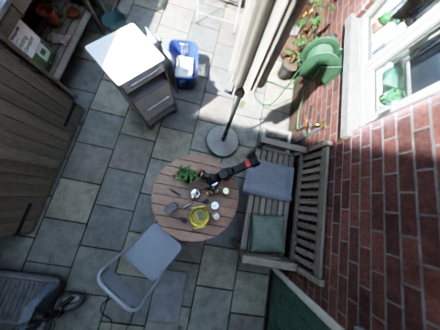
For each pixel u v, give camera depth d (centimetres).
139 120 211.9
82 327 164.1
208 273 189.9
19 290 149.2
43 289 144.8
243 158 222.7
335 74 161.2
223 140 210.5
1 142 130.9
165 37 240.6
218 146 213.1
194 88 231.9
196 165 139.2
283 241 159.0
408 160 87.9
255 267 198.6
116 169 196.7
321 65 156.8
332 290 115.2
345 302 104.4
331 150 146.1
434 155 78.1
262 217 160.9
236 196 139.1
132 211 190.7
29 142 150.8
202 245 194.6
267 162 179.7
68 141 191.2
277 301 176.2
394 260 84.4
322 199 135.6
